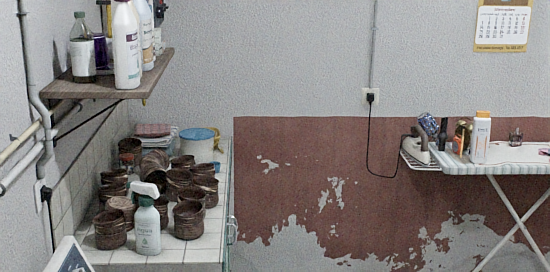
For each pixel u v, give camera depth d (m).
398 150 3.137
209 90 2.992
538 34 2.990
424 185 3.205
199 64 2.950
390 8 2.915
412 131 3.007
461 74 3.032
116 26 1.698
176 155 2.793
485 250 3.343
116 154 2.721
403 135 2.996
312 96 3.027
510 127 3.130
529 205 3.272
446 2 2.920
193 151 2.652
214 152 2.839
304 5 2.890
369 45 2.964
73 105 2.086
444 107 3.080
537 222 3.306
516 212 3.281
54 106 1.814
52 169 1.859
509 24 2.963
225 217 2.195
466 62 3.015
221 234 2.073
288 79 2.995
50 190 1.733
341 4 2.897
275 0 2.876
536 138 3.156
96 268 1.889
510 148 3.019
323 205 3.211
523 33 2.980
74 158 2.098
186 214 2.084
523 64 3.033
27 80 1.634
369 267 3.338
